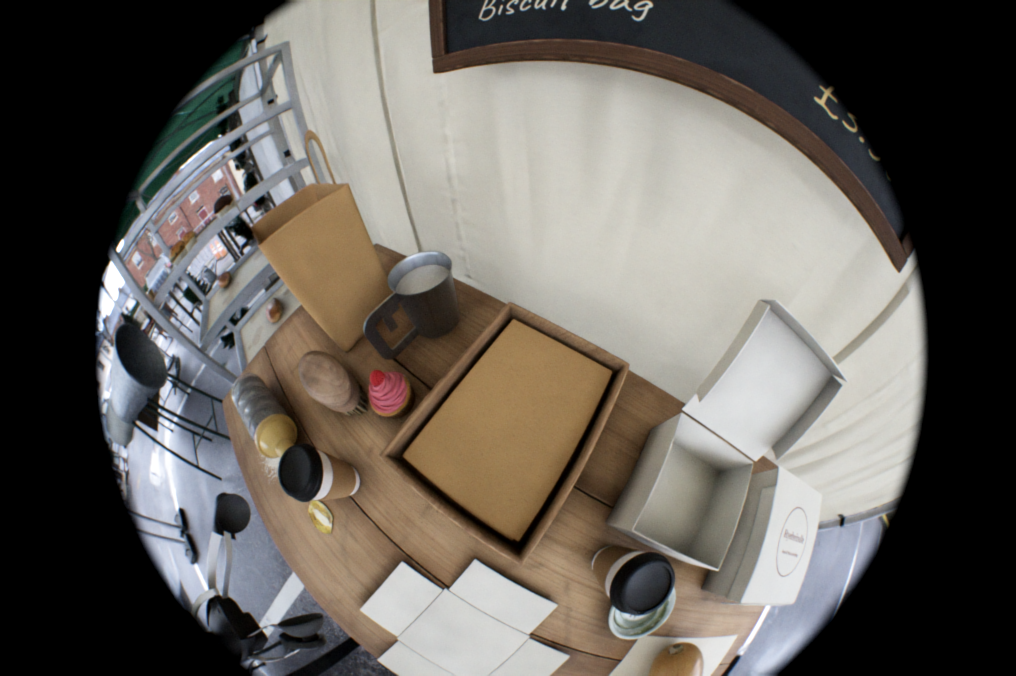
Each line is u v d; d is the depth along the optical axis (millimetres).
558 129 220
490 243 477
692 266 268
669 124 151
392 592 174
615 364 311
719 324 294
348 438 287
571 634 154
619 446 290
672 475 261
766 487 174
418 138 344
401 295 289
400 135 352
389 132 352
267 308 624
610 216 289
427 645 137
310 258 231
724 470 241
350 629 129
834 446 164
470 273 612
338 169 540
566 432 270
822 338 153
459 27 101
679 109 129
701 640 99
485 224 444
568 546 225
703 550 175
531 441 264
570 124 208
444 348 370
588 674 108
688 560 157
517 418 279
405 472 232
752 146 105
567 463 275
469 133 294
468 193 406
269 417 223
